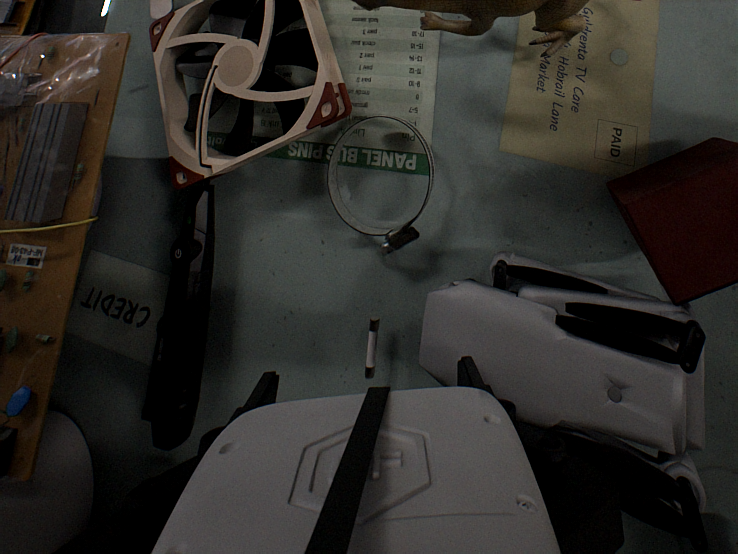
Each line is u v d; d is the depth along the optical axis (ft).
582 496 0.413
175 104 1.024
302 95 0.920
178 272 0.883
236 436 0.394
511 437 0.400
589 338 0.632
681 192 0.647
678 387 0.604
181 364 0.833
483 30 0.777
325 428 0.400
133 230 1.046
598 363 0.626
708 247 0.620
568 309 0.649
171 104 1.013
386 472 0.346
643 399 0.604
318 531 0.255
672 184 0.650
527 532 0.295
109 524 0.377
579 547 0.373
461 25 0.802
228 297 0.952
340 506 0.277
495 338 0.667
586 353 0.633
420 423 0.409
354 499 0.284
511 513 0.309
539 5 0.686
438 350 0.689
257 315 0.929
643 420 0.599
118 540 0.364
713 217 0.629
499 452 0.375
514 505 0.317
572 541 0.371
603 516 0.400
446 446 0.377
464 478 0.339
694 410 0.628
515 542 0.286
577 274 0.766
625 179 0.779
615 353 0.626
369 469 0.349
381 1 0.657
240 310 0.939
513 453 0.377
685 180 0.650
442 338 0.691
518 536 0.291
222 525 0.295
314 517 0.297
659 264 0.628
